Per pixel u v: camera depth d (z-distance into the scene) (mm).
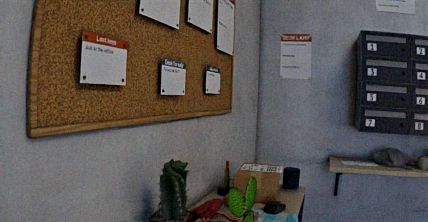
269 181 1161
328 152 1875
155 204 890
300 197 1246
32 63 452
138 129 793
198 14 1036
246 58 1714
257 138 2053
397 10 1628
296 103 1939
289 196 1261
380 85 1467
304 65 1903
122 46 671
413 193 1651
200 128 1172
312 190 1925
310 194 1931
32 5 445
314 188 1919
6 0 390
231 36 1379
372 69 1472
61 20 508
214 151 1327
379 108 1471
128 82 727
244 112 1735
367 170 1494
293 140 1960
